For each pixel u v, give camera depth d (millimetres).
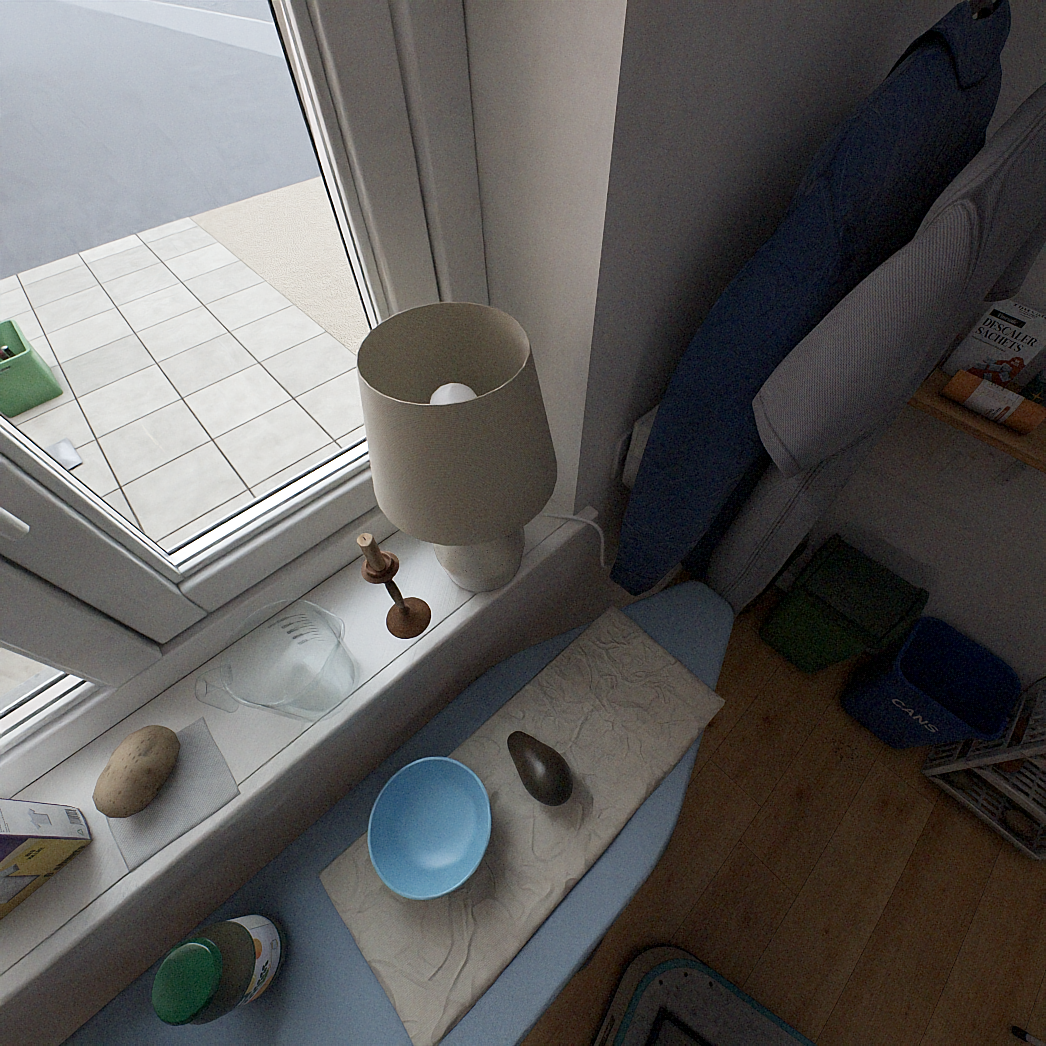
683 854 1306
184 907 583
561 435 600
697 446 581
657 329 538
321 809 710
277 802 589
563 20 301
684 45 317
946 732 1233
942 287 339
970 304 592
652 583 810
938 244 328
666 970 974
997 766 1237
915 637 1408
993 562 1167
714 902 1241
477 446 371
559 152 363
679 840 1326
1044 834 1294
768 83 406
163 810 478
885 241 517
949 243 324
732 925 1212
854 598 1279
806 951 1176
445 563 582
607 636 749
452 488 395
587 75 311
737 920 1218
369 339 397
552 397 566
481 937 533
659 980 964
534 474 433
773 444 432
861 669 1557
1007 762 1215
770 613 1735
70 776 497
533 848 585
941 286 339
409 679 646
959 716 1334
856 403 394
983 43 394
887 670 1308
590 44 298
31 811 420
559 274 440
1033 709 1169
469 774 589
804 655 1539
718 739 1483
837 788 1396
